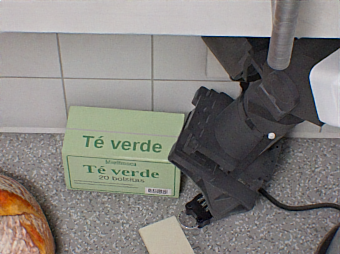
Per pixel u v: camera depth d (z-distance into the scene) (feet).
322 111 2.601
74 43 3.334
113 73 3.466
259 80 2.927
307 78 2.573
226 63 2.929
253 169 3.120
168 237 3.471
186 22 1.757
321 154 3.712
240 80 3.308
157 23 1.760
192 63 3.414
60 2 1.718
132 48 3.352
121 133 3.458
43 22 1.762
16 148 3.712
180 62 3.411
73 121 3.486
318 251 3.385
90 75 3.478
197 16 1.743
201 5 1.719
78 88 3.541
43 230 3.273
